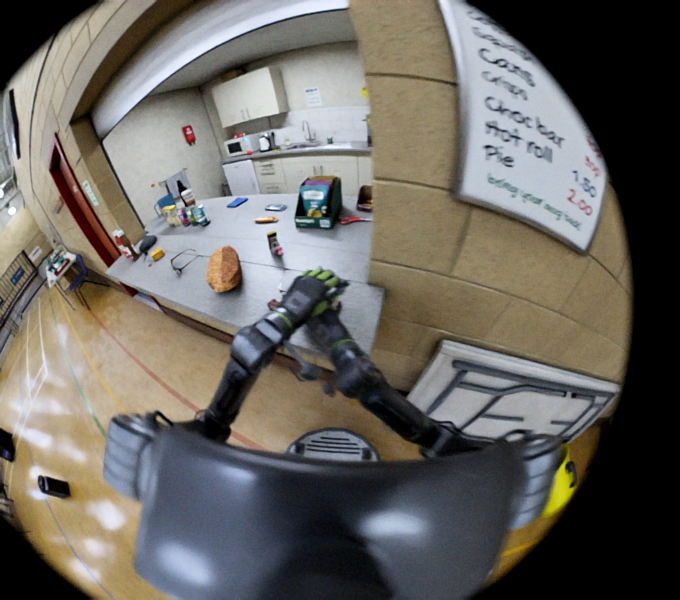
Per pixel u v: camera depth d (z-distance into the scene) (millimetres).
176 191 2710
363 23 121
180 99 2102
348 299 593
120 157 1809
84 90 318
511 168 182
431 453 307
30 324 3343
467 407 673
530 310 336
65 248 4163
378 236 484
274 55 1580
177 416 1340
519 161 159
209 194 3388
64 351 2114
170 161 2496
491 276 372
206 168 3131
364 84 1584
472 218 318
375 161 352
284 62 1649
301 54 1486
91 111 565
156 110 1892
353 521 74
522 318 369
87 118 585
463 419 723
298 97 2056
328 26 788
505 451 65
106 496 851
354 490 88
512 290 350
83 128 603
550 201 149
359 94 1726
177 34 246
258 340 348
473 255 372
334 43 1219
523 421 502
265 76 1709
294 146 2515
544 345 346
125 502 848
